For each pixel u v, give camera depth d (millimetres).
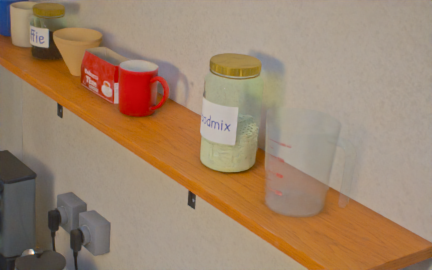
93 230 2199
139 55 1974
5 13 2215
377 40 1398
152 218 2048
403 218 1417
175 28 1843
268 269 1726
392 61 1380
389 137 1412
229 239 1815
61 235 2462
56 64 2062
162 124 1757
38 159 2499
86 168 2272
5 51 2126
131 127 1730
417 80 1346
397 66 1373
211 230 1862
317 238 1361
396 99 1386
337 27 1464
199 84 1807
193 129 1745
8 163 2321
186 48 1823
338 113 1496
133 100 1766
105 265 2278
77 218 2298
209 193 1487
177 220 1963
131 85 1755
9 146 3056
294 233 1370
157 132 1716
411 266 1421
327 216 1433
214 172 1561
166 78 1902
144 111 1780
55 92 1888
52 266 2076
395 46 1370
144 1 1920
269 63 1619
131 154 2076
